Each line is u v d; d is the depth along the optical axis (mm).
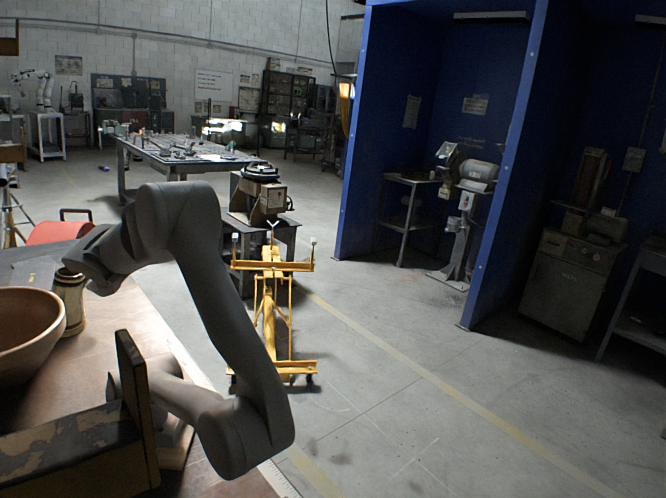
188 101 9787
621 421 2058
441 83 3925
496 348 2687
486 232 2654
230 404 346
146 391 208
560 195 3236
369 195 3860
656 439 1921
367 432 1859
